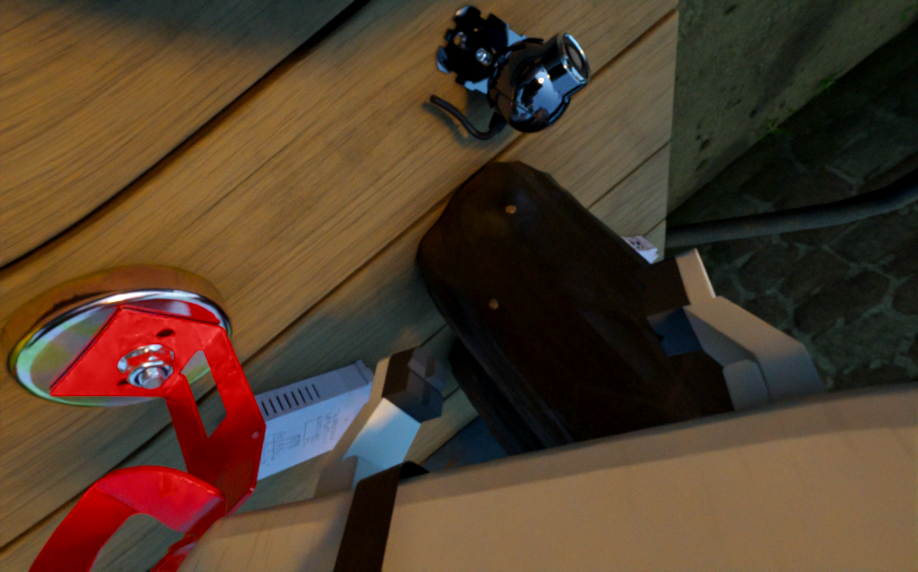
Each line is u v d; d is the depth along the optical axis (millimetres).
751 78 2019
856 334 2029
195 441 237
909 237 2119
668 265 115
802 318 2104
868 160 2285
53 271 206
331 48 204
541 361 251
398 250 315
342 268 298
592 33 281
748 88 2067
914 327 1998
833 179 2290
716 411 209
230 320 254
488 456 602
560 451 92
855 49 2372
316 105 218
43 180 183
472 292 283
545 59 221
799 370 84
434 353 443
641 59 321
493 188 289
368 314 345
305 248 271
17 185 181
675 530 73
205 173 211
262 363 317
